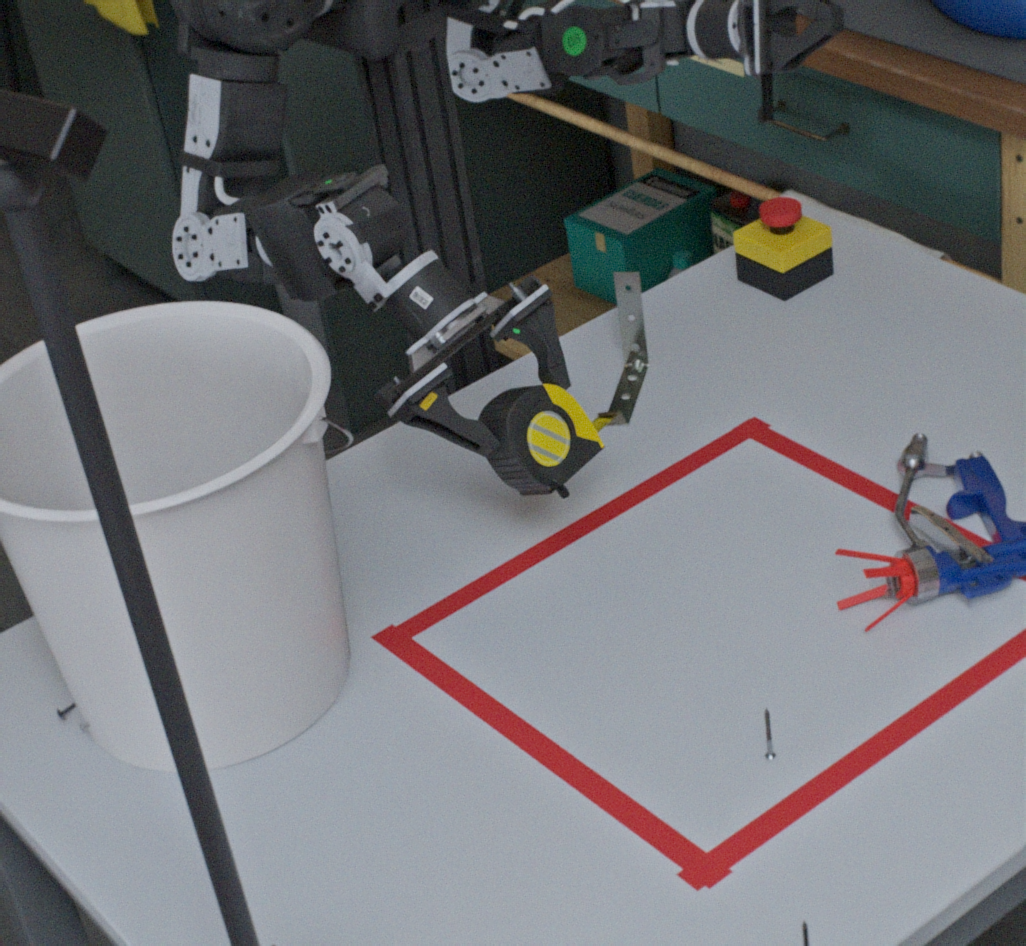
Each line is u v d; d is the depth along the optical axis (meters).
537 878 1.405
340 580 1.581
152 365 1.608
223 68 1.715
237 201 1.703
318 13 1.759
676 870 1.394
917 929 1.325
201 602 1.441
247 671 1.494
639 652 1.585
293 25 1.710
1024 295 1.933
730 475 1.760
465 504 1.779
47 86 3.619
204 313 1.582
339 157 3.089
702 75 2.402
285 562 1.471
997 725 1.466
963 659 1.528
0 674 1.672
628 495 1.756
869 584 1.615
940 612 1.576
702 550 1.680
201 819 1.240
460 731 1.539
